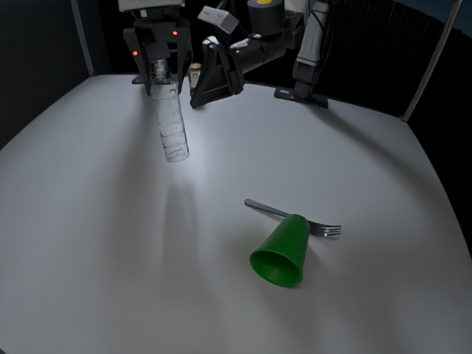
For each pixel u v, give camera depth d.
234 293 0.313
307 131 0.613
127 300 0.287
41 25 1.069
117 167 0.474
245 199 0.433
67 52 1.430
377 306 0.296
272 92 0.769
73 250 0.327
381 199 0.457
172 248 0.356
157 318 0.275
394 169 0.533
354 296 0.311
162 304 0.291
